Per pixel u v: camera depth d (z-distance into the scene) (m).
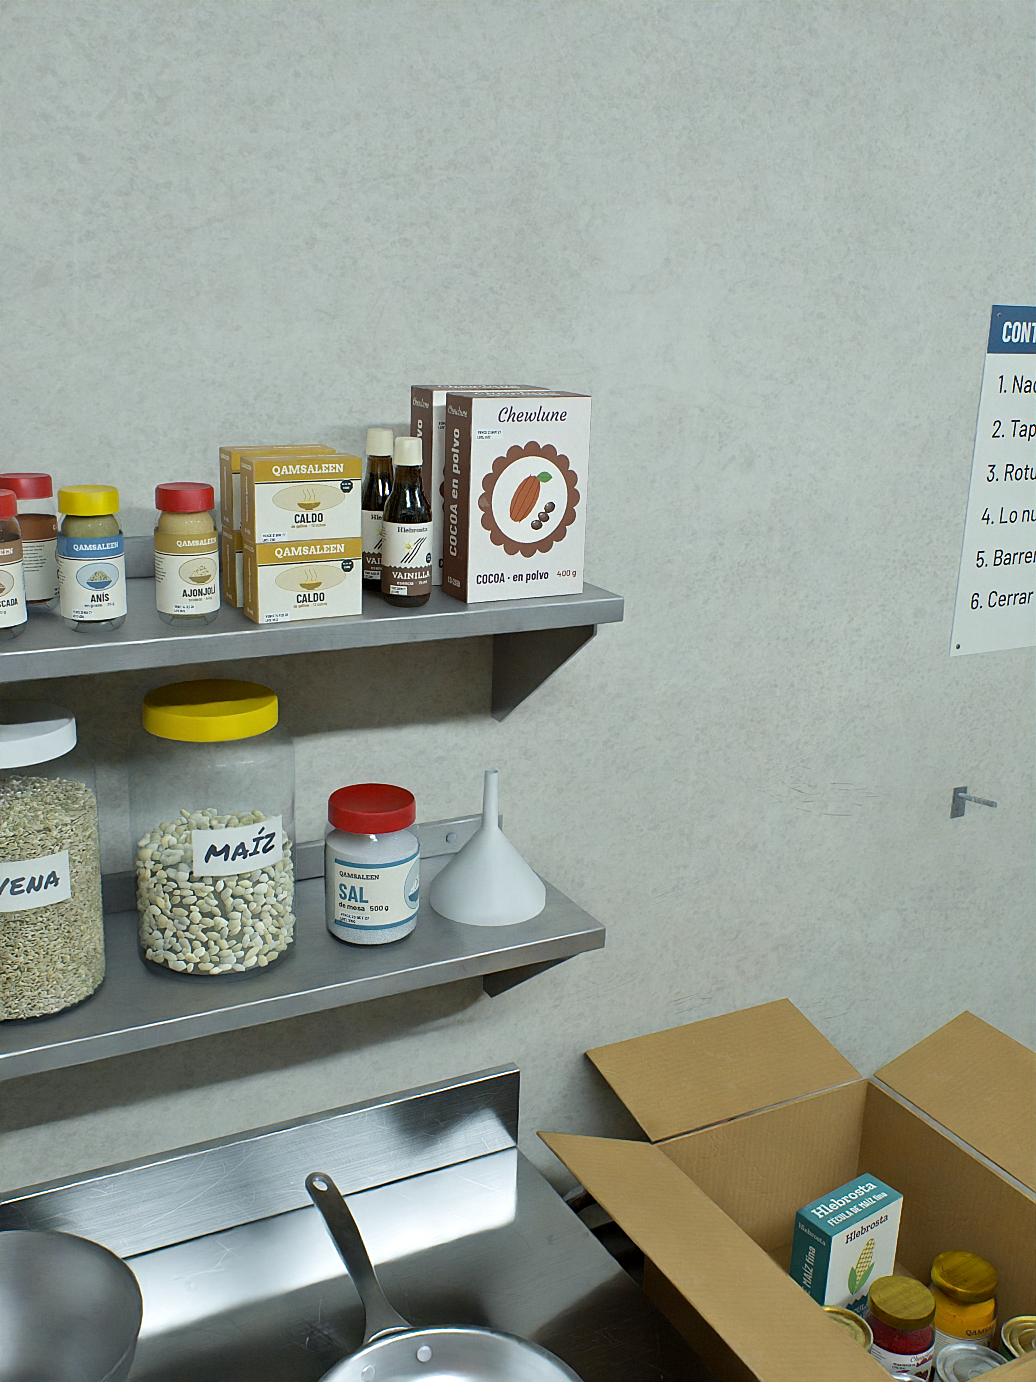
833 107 1.423
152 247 1.146
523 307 1.318
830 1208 1.407
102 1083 1.323
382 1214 1.444
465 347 1.301
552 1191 1.490
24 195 1.090
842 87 1.422
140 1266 1.354
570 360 1.356
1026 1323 1.345
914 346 1.556
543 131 1.281
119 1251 1.359
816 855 1.693
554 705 1.454
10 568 0.974
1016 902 1.899
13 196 1.086
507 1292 1.338
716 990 1.673
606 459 1.405
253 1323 1.286
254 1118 1.413
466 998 1.500
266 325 1.207
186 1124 1.378
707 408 1.447
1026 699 1.799
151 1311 1.296
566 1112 1.611
